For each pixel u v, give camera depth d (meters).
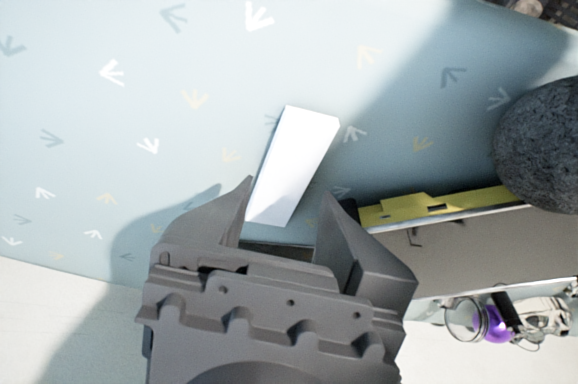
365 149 0.218
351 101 0.192
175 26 0.159
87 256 0.309
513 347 0.493
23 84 0.180
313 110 0.196
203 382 0.099
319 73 0.178
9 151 0.214
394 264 0.125
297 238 0.292
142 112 0.195
